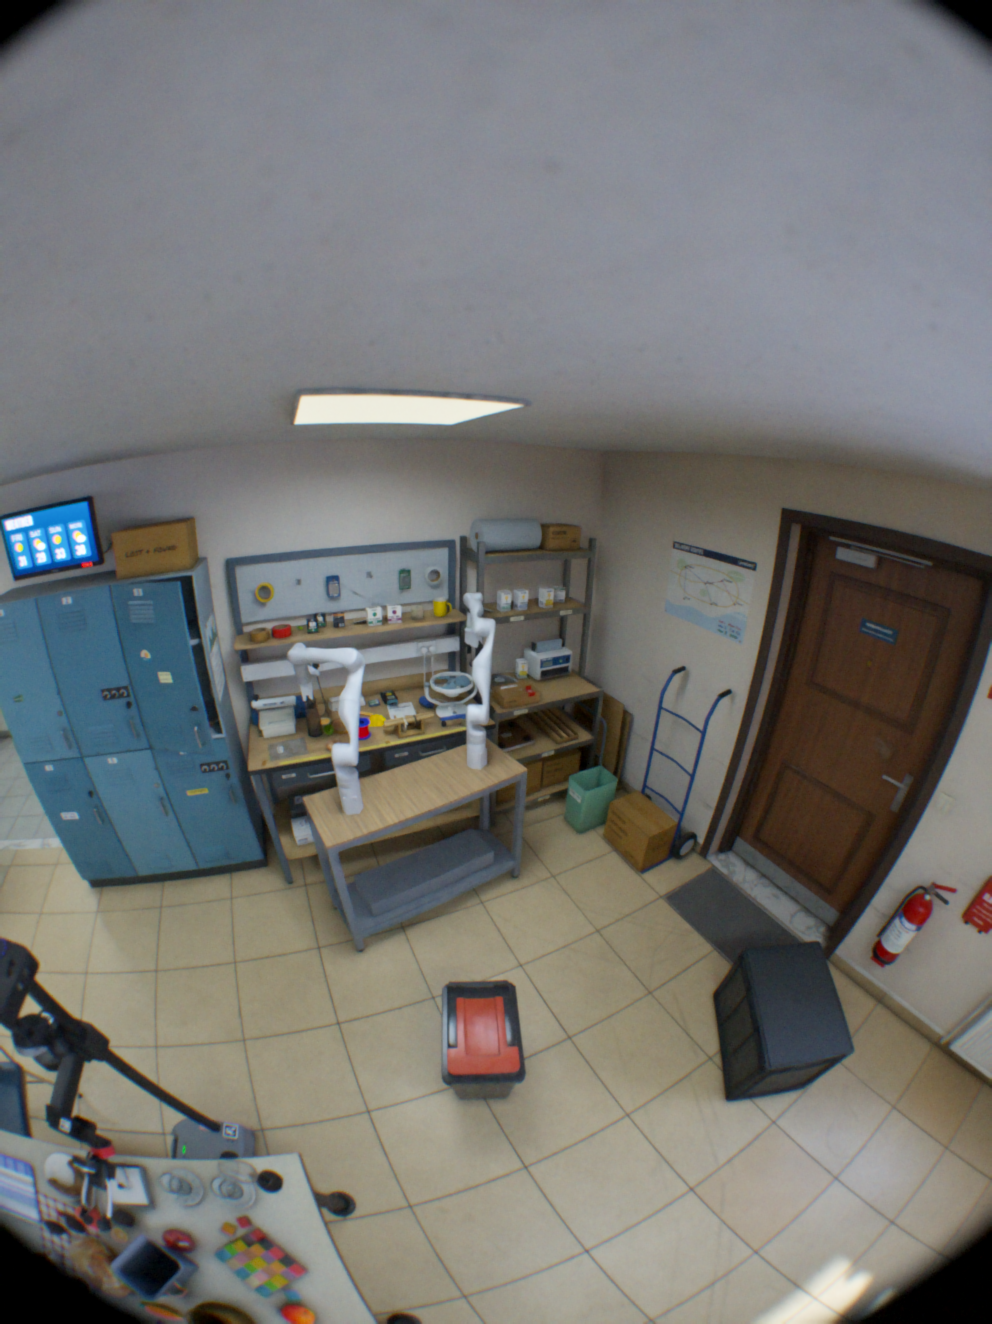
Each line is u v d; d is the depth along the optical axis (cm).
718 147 14.0
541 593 287.3
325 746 222.2
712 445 182.5
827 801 195.6
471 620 228.7
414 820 188.2
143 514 190.7
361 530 248.2
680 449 224.2
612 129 14.4
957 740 119.9
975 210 8.1
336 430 180.6
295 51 7.1
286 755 211.7
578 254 31.5
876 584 165.8
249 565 222.8
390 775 212.9
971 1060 65.2
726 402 88.0
